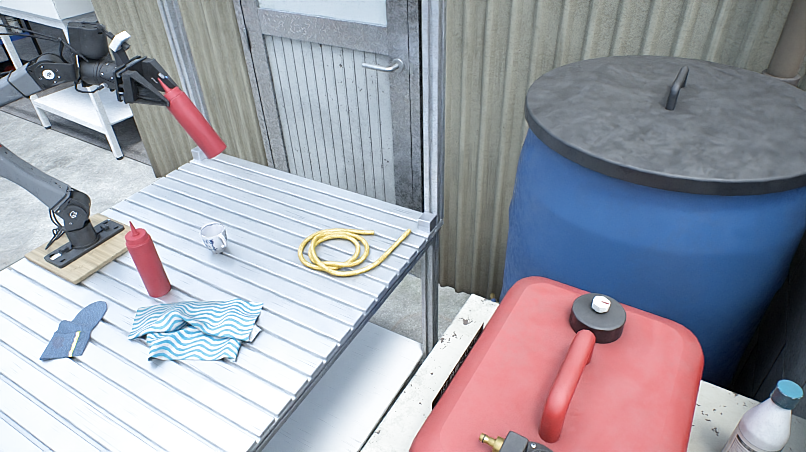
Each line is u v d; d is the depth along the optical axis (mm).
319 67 2080
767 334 1250
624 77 1124
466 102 1798
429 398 825
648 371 641
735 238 889
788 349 1041
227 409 997
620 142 909
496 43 1646
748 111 972
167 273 1319
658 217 895
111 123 3356
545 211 1046
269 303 1220
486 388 631
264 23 2097
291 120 2330
